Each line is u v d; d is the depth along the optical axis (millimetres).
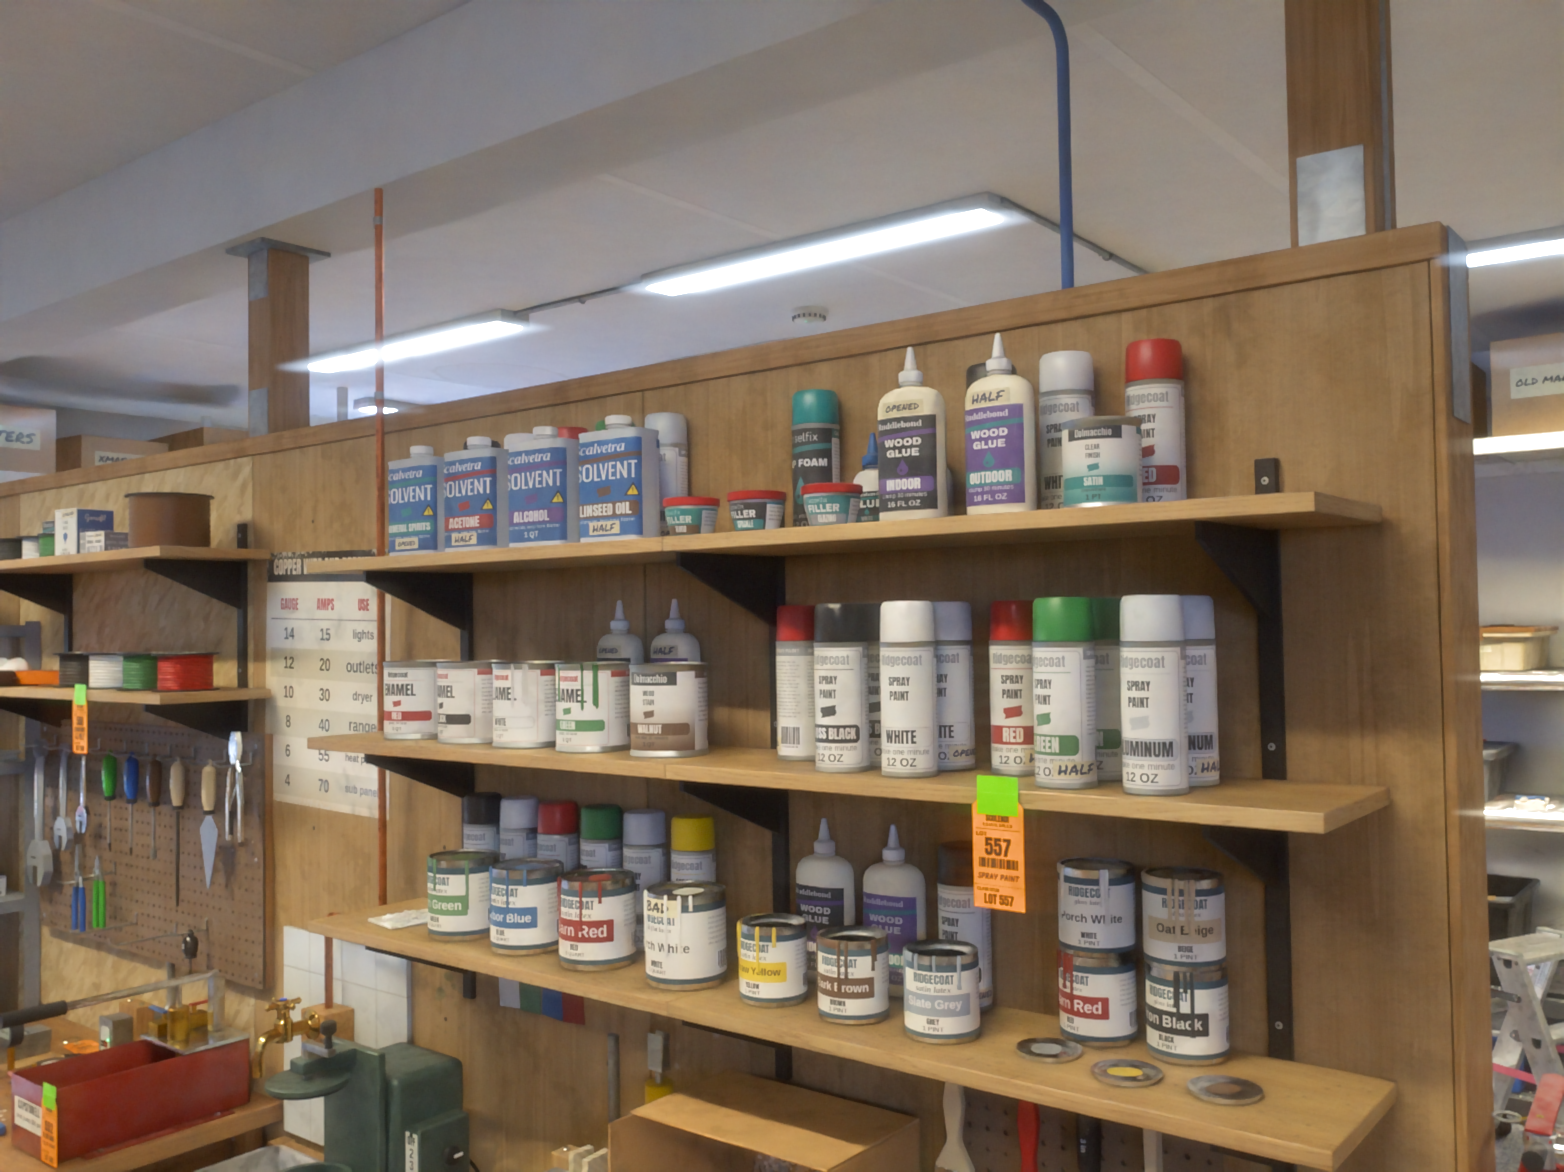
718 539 1640
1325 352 1427
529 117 2157
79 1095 2379
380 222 2417
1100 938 1478
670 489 1948
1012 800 1380
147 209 2944
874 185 3241
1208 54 2514
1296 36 1466
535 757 1842
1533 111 2825
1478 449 4471
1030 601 1518
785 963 1652
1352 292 1411
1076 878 1491
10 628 3300
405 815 2415
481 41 2235
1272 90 2691
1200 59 2536
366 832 2488
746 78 1958
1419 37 2453
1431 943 1354
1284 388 1454
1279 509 1218
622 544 1743
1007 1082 1382
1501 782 5180
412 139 2350
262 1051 2367
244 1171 2499
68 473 3263
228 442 2802
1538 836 5267
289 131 2595
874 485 1722
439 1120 2097
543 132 2160
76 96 2632
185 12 2281
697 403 1988
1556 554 5243
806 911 1764
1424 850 1360
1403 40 2465
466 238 3633
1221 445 1496
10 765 3290
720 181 3195
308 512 2623
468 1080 2294
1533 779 5281
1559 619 5233
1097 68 2570
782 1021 1592
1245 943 1471
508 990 2231
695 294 4288
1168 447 1477
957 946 1571
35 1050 2912
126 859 3011
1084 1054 1455
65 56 2448
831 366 1835
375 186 2416
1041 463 1568
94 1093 2399
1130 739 1336
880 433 1588
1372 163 1415
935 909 1719
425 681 2118
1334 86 1440
